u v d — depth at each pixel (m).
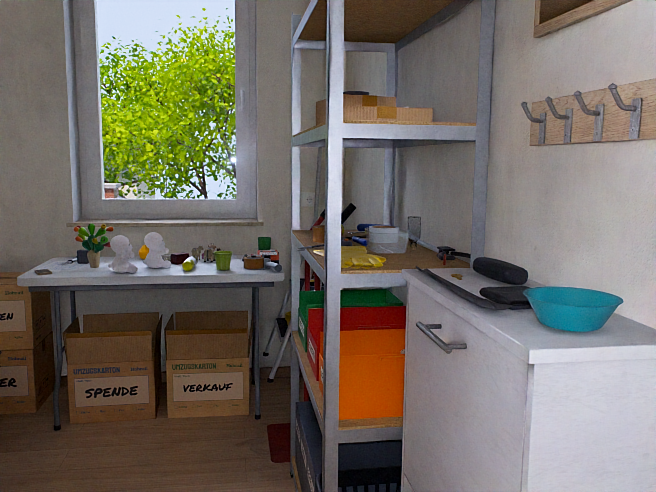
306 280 2.829
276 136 3.408
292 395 2.433
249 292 3.505
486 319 0.946
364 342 1.797
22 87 3.171
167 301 3.439
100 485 2.370
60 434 2.806
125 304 3.405
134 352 2.916
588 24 1.100
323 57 3.389
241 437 2.795
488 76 1.459
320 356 1.755
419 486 1.313
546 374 0.809
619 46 1.013
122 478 2.423
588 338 0.848
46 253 3.302
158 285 2.802
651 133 0.912
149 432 2.837
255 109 3.565
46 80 3.184
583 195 1.121
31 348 2.999
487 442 0.957
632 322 0.937
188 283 2.822
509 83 1.415
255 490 2.346
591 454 0.837
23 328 2.980
